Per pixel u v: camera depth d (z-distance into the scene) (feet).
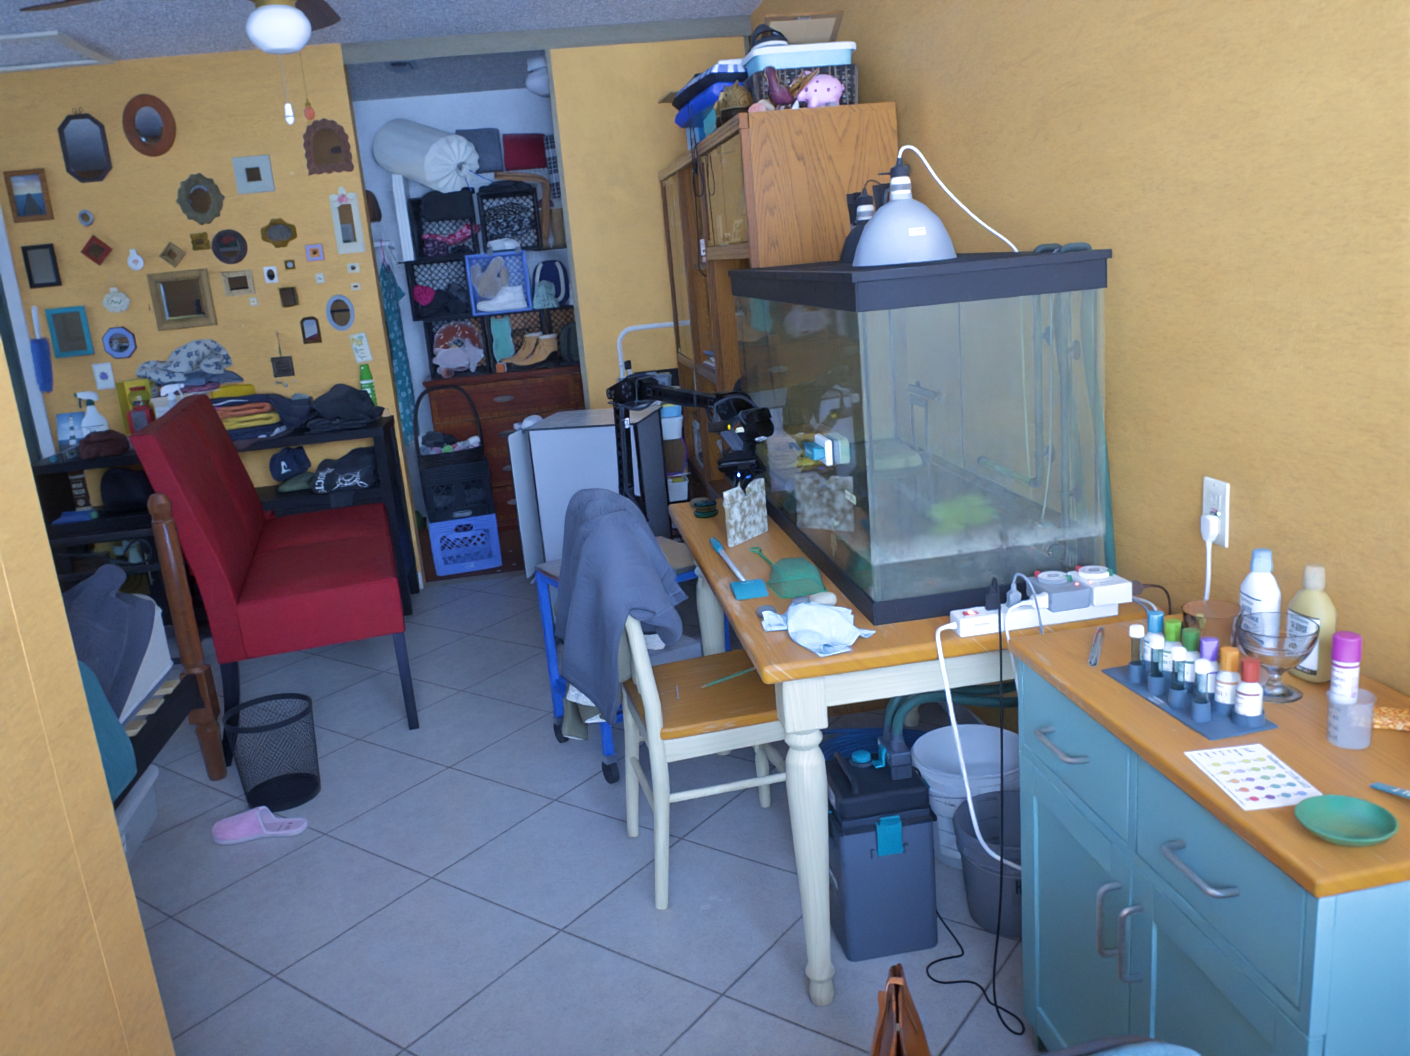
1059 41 7.353
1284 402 5.552
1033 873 6.118
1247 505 5.962
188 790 11.101
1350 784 4.163
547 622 11.099
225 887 9.207
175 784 11.266
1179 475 6.588
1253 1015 4.120
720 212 12.754
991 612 6.465
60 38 13.505
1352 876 3.613
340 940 8.316
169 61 15.373
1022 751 6.069
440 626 15.603
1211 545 6.281
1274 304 5.533
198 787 11.150
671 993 7.382
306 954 8.175
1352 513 5.162
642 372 17.341
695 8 15.645
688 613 15.175
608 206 16.802
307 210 16.092
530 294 22.140
